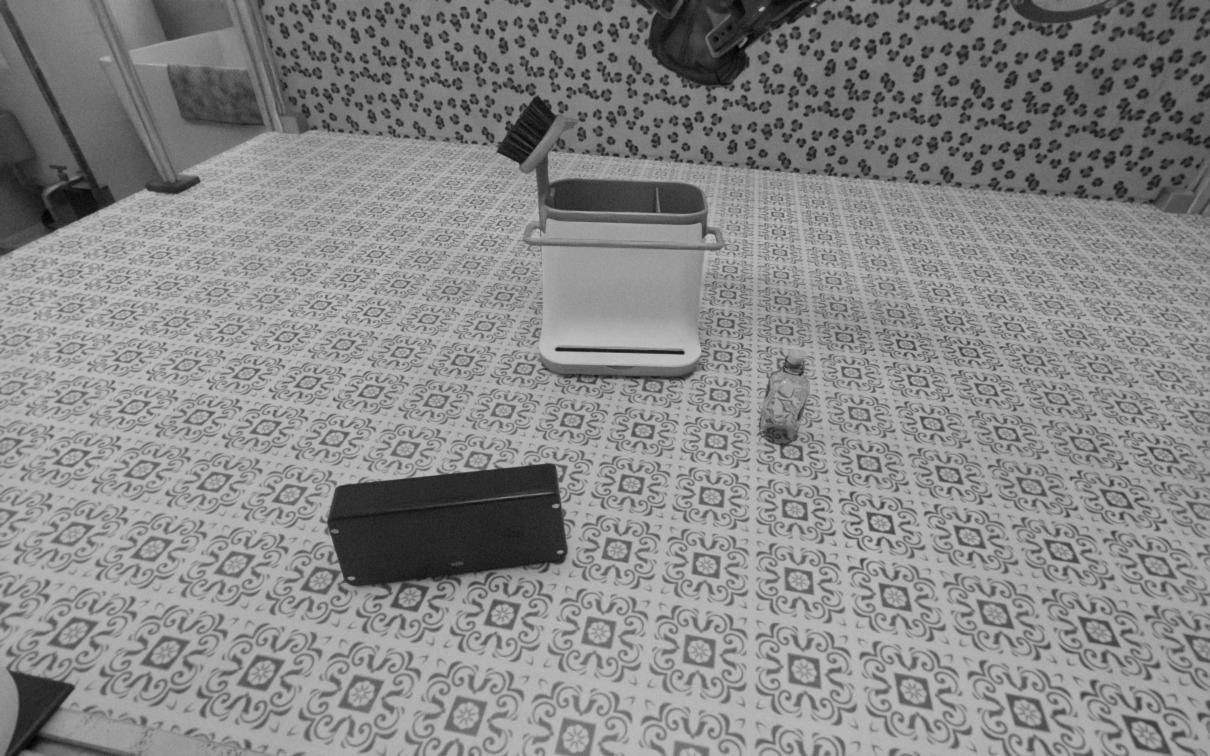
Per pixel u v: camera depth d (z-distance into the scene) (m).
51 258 0.880
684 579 0.494
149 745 0.352
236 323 0.763
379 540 0.449
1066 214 1.111
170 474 0.566
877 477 0.588
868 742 0.402
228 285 0.835
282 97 1.331
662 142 1.252
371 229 0.983
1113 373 0.731
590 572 0.497
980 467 0.602
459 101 1.276
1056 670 0.443
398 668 0.431
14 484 0.552
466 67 1.233
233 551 0.503
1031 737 0.407
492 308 0.807
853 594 0.488
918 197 1.156
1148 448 0.630
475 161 1.243
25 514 0.526
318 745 0.391
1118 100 1.071
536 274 0.882
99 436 0.602
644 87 1.196
